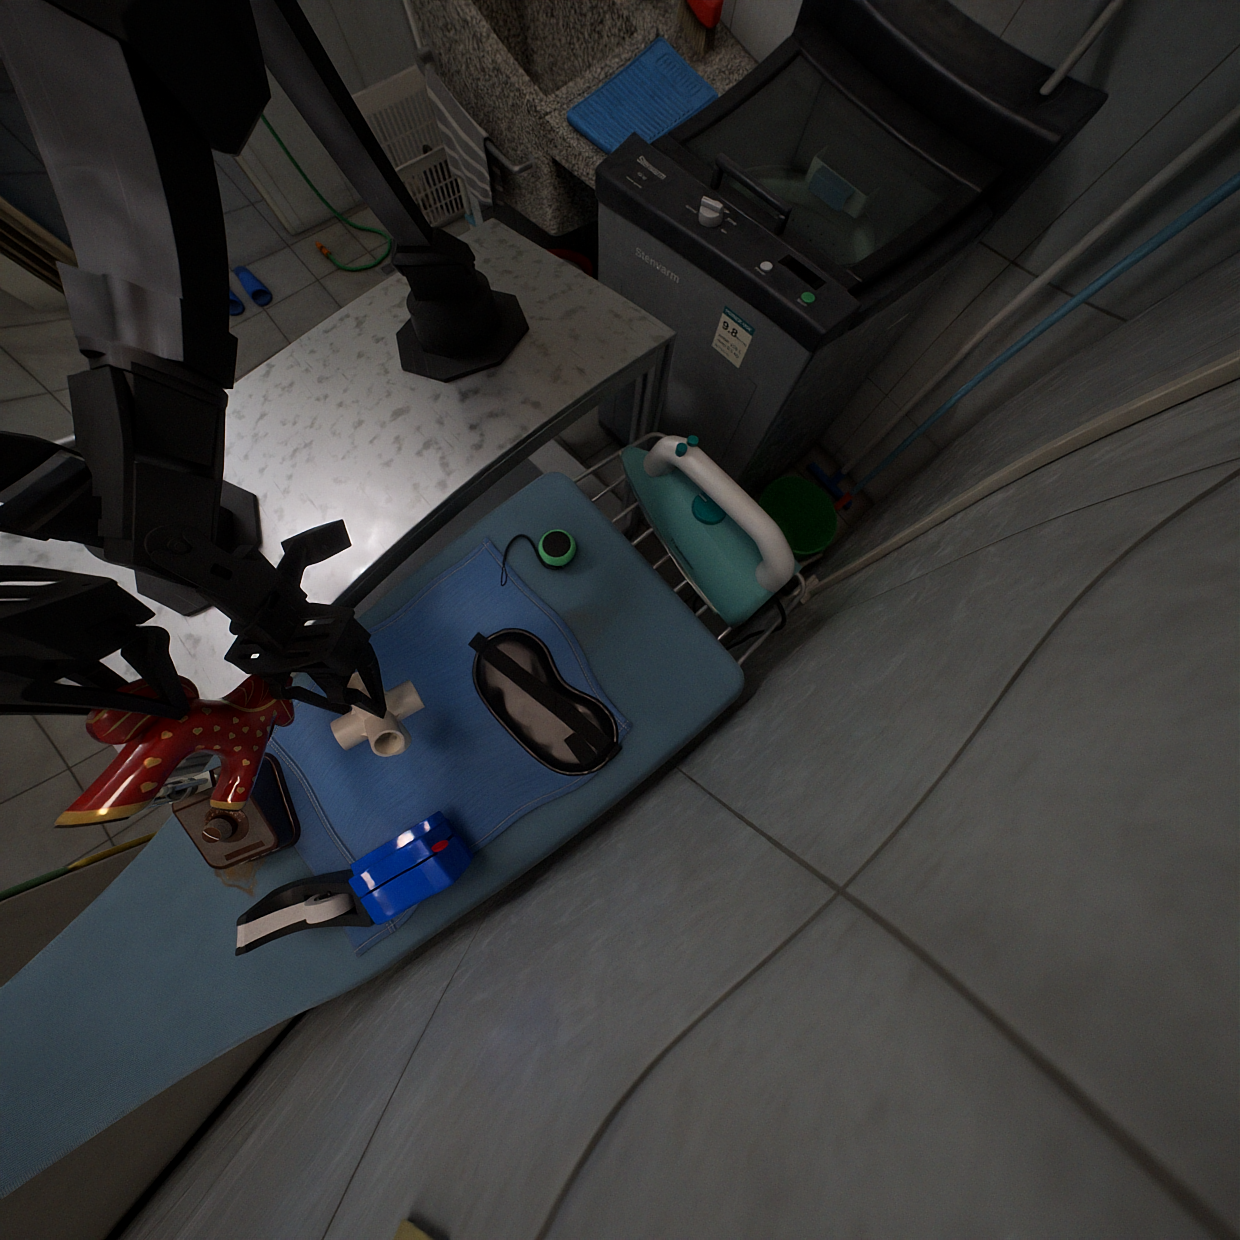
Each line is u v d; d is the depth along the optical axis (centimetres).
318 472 54.3
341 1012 47.7
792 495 132.6
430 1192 15.7
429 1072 21.6
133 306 19.3
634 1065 12.8
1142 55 63.4
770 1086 9.7
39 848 118.0
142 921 43.2
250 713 29.9
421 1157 17.3
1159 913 8.2
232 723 28.1
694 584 54.9
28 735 124.9
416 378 57.9
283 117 158.9
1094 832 9.5
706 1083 10.8
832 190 69.8
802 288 57.2
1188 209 62.3
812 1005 10.5
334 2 154.5
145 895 43.7
